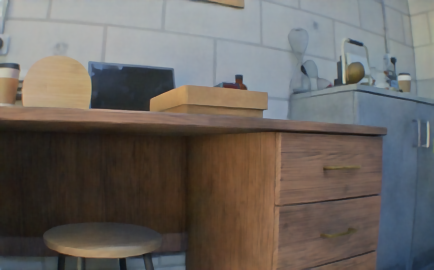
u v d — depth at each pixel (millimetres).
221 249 1148
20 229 1099
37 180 1137
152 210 1321
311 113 1529
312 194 953
